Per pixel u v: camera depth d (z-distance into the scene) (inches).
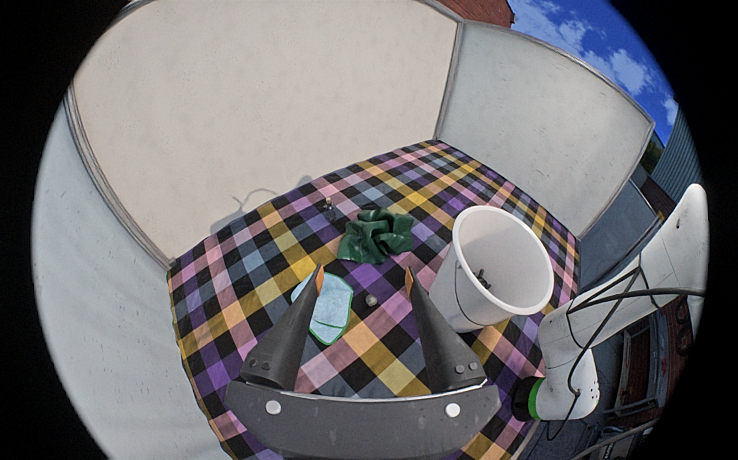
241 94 16.14
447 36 25.93
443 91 39.58
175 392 8.68
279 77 17.75
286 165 28.41
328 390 14.88
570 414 5.58
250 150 22.51
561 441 18.23
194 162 17.13
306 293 4.69
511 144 36.22
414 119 40.94
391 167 38.57
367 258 24.41
